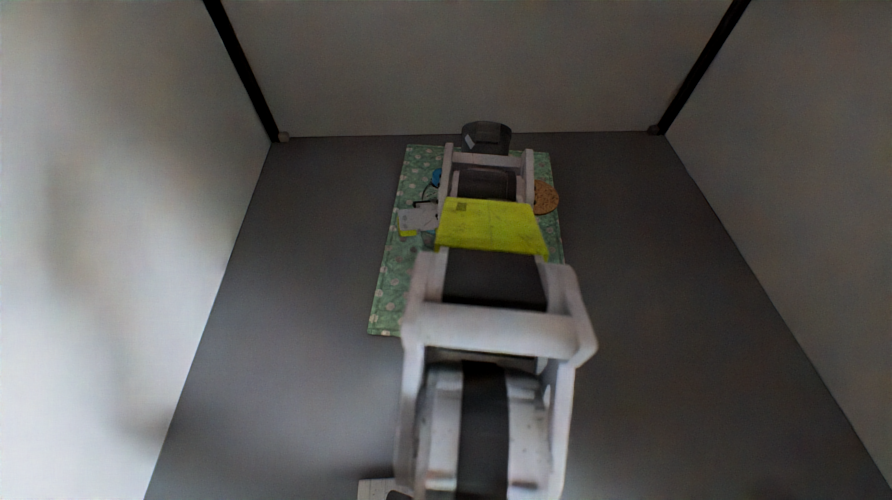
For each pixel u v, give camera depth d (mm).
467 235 204
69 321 336
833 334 493
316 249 627
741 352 531
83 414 346
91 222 362
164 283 460
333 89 716
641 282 599
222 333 534
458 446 143
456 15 613
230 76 633
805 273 528
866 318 454
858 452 455
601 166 768
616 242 648
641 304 575
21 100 301
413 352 157
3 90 288
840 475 440
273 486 424
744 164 625
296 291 577
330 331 539
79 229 349
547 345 137
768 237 585
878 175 437
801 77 524
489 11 611
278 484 425
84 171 356
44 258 316
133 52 421
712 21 643
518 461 142
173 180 482
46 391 314
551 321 139
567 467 441
